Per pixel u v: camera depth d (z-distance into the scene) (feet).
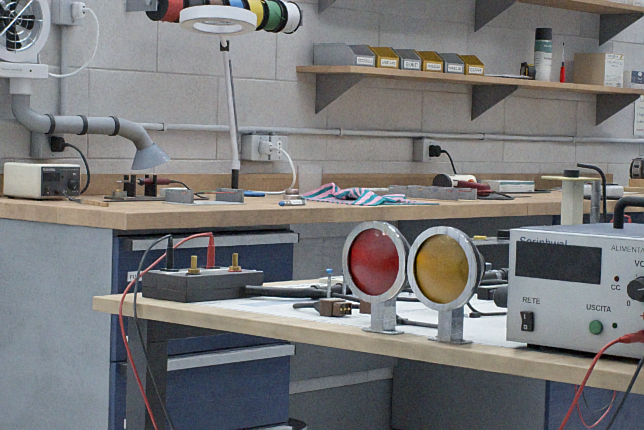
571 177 6.457
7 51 12.962
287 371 13.126
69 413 12.032
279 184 15.932
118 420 11.732
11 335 12.495
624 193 18.639
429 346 5.759
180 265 12.119
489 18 18.253
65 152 13.910
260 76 15.733
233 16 13.597
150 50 14.595
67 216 11.945
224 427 12.596
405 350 5.834
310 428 16.637
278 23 15.239
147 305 6.781
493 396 16.666
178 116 14.916
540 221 16.222
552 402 16.250
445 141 18.128
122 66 14.349
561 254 5.564
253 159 15.497
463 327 6.296
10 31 13.087
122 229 11.533
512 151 19.165
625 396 5.068
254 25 13.820
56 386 12.130
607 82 19.577
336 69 15.740
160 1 14.131
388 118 17.312
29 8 13.287
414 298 7.190
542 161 19.678
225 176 15.339
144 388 7.001
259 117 15.758
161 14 14.126
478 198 15.798
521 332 5.690
